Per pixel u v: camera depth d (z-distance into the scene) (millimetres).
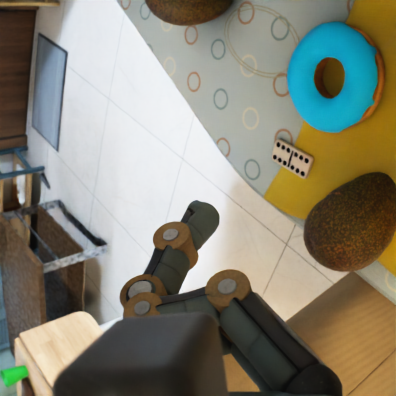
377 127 399
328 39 375
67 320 2015
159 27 587
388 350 537
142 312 146
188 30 549
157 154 2077
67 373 52
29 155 3207
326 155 446
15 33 2673
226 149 547
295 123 466
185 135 1908
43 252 2958
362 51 357
